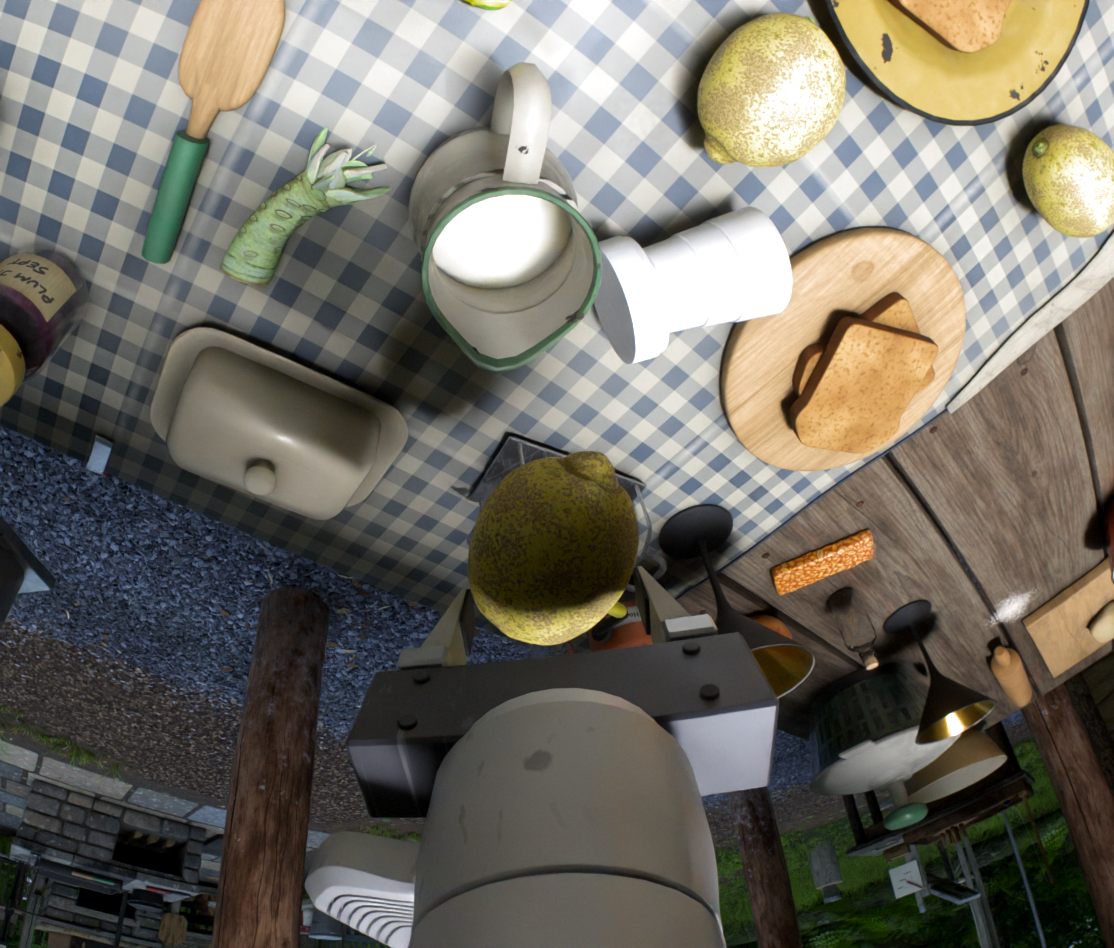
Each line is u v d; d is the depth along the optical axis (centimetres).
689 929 9.1
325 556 59.2
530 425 47.3
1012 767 172.6
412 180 33.8
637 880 9.9
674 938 8.8
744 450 48.4
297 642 174.8
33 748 310.2
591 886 9.8
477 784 13.3
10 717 278.9
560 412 46.3
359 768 18.6
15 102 28.5
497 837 11.5
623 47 27.2
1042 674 86.8
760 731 15.7
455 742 17.5
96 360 42.9
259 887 126.2
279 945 119.7
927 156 28.6
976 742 91.0
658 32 26.4
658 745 13.7
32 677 242.0
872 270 33.7
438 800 14.3
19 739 301.8
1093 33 18.5
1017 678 74.1
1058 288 33.1
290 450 41.5
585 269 26.7
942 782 105.3
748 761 16.1
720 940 9.5
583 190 33.8
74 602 197.7
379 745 18.1
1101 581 60.3
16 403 45.6
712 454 48.9
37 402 45.6
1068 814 128.4
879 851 227.5
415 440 48.6
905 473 49.9
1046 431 44.1
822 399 38.9
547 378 44.1
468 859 11.5
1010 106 23.0
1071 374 39.4
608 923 9.0
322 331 41.6
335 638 207.7
